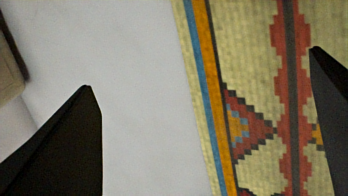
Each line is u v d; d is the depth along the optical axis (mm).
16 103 755
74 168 88
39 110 763
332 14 372
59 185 80
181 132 594
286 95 456
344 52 389
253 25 424
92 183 95
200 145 590
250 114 501
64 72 649
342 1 360
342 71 74
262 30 422
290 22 400
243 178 580
